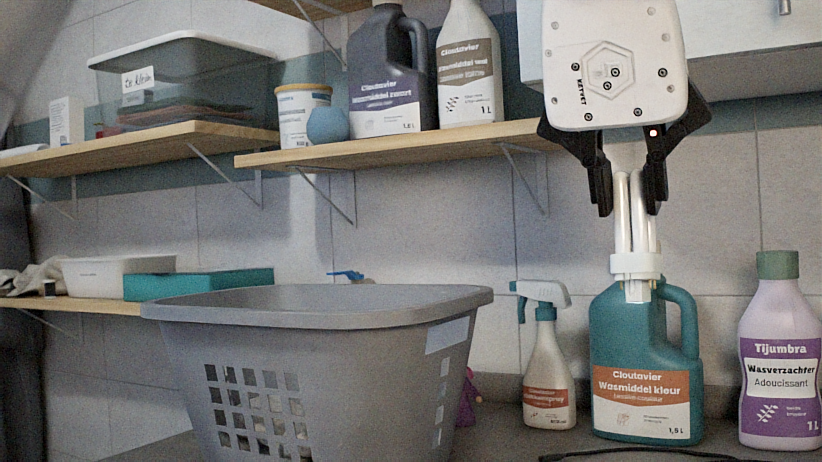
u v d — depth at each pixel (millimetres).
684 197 1044
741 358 876
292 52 1436
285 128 1240
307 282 1427
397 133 1125
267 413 818
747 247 998
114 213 1757
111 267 1417
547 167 1158
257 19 1486
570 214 1139
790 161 965
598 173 508
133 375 1733
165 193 1650
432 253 1274
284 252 1457
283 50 1449
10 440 1887
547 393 1012
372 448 771
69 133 1499
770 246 982
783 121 968
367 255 1348
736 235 1006
